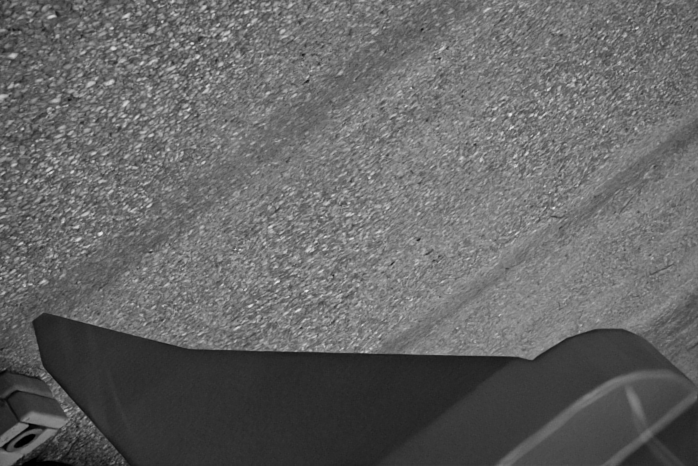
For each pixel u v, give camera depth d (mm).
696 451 89
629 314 6114
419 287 3924
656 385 90
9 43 1879
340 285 3514
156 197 2519
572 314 5412
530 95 3196
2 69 1919
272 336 3532
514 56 2951
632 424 91
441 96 2900
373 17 2437
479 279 4219
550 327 5371
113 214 2475
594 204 4285
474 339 4808
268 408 107
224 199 2696
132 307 2864
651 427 92
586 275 5006
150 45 2093
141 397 123
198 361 122
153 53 2116
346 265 3417
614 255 5003
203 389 117
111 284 2712
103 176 2340
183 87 2253
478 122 3145
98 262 2598
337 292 3545
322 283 3423
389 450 92
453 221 3619
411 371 99
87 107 2132
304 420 102
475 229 3785
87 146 2228
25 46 1907
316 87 2532
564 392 89
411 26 2552
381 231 3363
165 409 118
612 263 5094
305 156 2751
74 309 2706
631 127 3855
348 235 3254
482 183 3506
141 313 2917
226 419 110
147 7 2005
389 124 2862
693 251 5805
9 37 1868
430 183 3288
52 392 2987
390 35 2533
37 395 2799
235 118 2447
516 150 3451
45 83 2011
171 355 127
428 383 96
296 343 3692
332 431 98
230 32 2198
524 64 3020
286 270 3206
